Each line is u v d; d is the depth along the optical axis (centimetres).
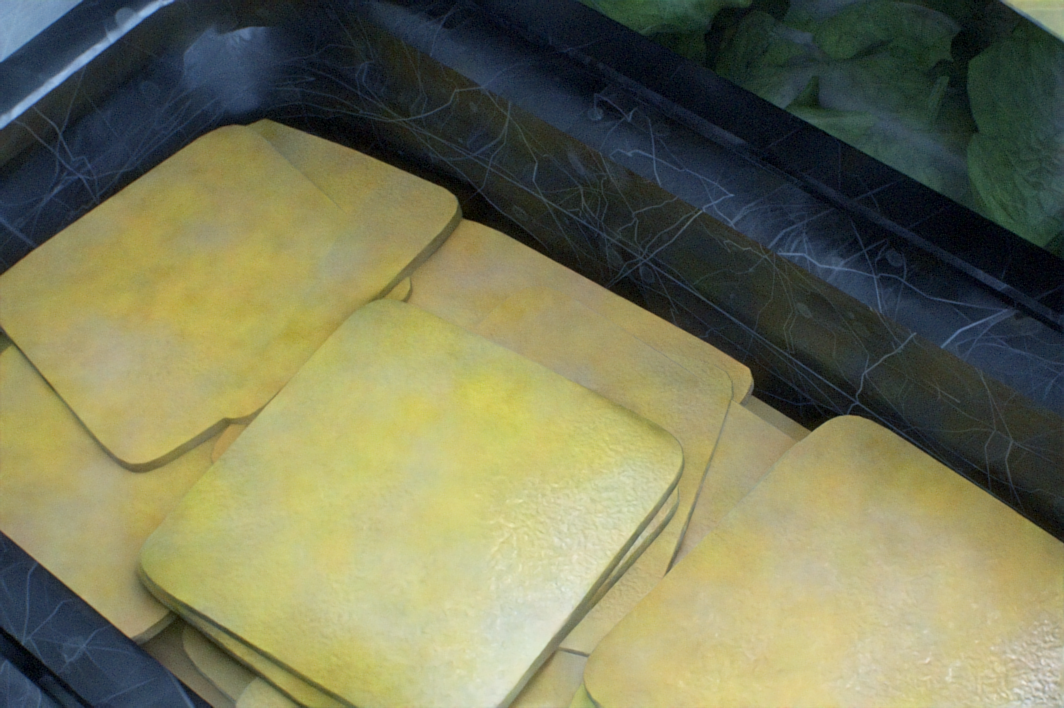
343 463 43.6
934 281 41.6
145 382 46.0
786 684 39.9
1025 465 41.4
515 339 46.2
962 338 40.8
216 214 49.1
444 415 44.2
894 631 40.4
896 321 41.5
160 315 47.2
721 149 44.2
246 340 46.6
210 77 50.5
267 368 46.1
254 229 48.8
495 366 44.9
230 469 43.8
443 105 48.1
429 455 43.6
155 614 42.8
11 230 47.9
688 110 44.9
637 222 45.7
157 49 49.3
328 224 48.8
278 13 49.9
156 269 48.1
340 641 41.1
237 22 50.1
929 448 43.2
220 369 46.2
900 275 41.8
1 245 47.9
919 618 40.5
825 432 43.3
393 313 46.0
